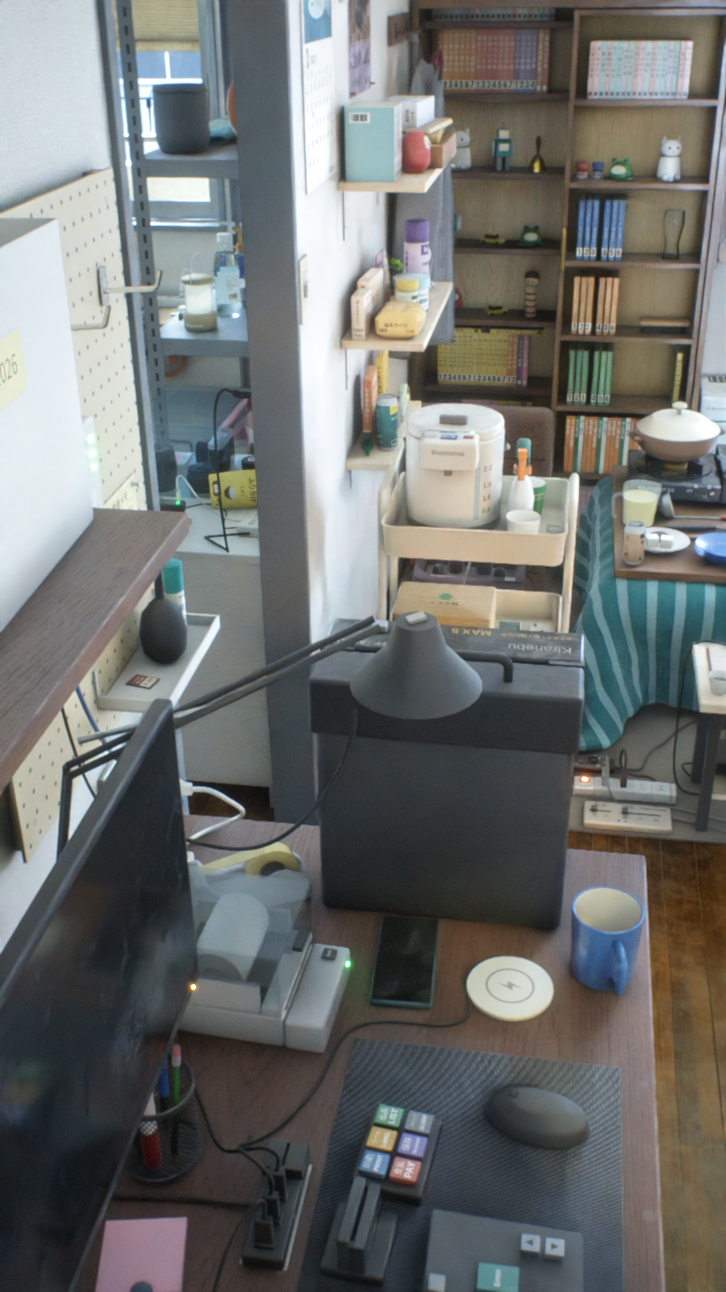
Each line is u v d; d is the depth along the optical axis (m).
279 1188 1.188
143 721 1.067
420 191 2.663
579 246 3.784
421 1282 1.133
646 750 3.192
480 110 3.927
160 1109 1.268
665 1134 2.153
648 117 3.705
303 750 2.812
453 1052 1.373
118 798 0.977
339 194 2.722
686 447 3.428
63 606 0.827
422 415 2.725
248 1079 1.347
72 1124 0.923
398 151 2.702
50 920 0.856
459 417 2.656
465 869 1.525
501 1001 1.432
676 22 3.578
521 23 3.657
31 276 0.812
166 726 1.085
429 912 1.565
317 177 2.471
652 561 3.163
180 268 4.332
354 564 3.249
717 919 2.635
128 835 1.005
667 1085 2.247
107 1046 0.988
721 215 3.898
